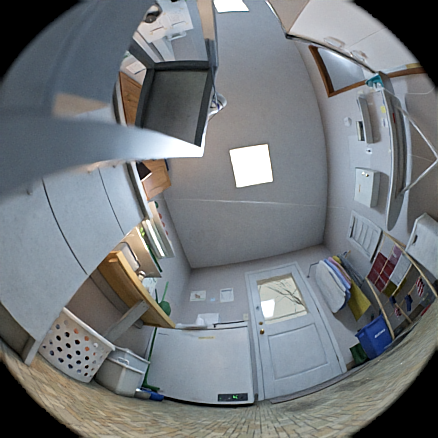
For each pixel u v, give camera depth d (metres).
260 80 1.507
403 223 0.644
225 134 1.927
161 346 1.026
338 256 1.641
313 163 1.997
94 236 0.384
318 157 1.944
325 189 2.158
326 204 2.271
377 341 0.374
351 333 0.893
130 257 0.880
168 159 2.107
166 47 0.733
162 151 0.184
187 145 0.311
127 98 0.964
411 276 0.451
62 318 0.269
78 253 0.304
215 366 0.807
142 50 0.243
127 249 0.867
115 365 0.378
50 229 0.219
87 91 0.068
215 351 0.946
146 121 0.501
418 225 0.333
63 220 0.268
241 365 0.779
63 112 0.079
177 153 0.253
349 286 1.098
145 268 1.317
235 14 0.773
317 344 1.023
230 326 1.164
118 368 0.365
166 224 2.284
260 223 2.492
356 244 1.495
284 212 2.386
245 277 2.429
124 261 0.755
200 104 0.473
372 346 0.381
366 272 1.264
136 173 0.656
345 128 1.230
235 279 2.463
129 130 0.098
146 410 0.171
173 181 2.253
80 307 0.584
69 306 0.502
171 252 1.755
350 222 1.611
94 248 0.374
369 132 0.817
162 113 0.489
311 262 2.275
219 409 0.385
